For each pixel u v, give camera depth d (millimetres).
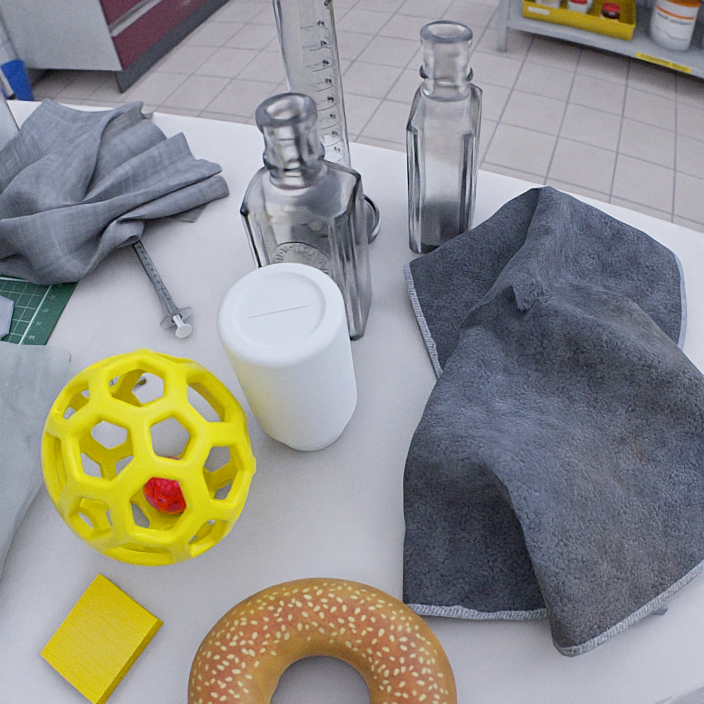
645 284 321
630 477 250
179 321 336
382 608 221
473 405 270
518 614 238
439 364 310
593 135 1783
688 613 231
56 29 1959
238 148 427
